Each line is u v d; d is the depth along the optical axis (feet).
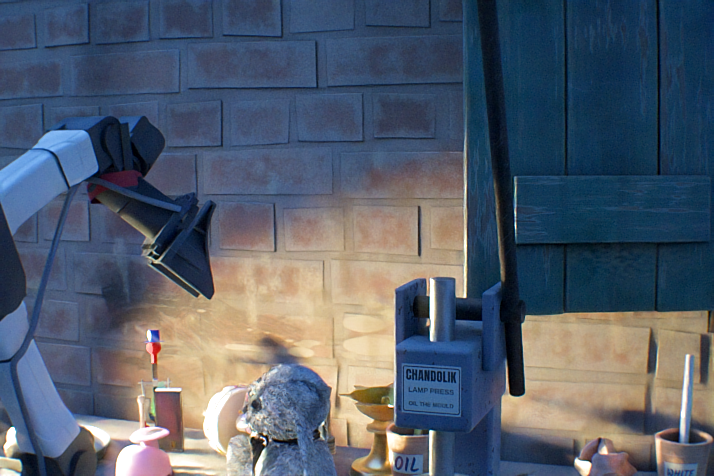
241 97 5.606
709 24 4.496
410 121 5.289
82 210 6.018
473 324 3.690
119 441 5.539
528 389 5.203
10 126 6.149
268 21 5.498
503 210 3.299
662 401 4.977
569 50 4.510
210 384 5.838
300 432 4.078
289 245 5.579
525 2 4.490
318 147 5.479
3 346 3.622
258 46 5.532
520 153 4.553
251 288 5.684
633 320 4.998
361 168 5.400
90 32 5.901
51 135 4.008
